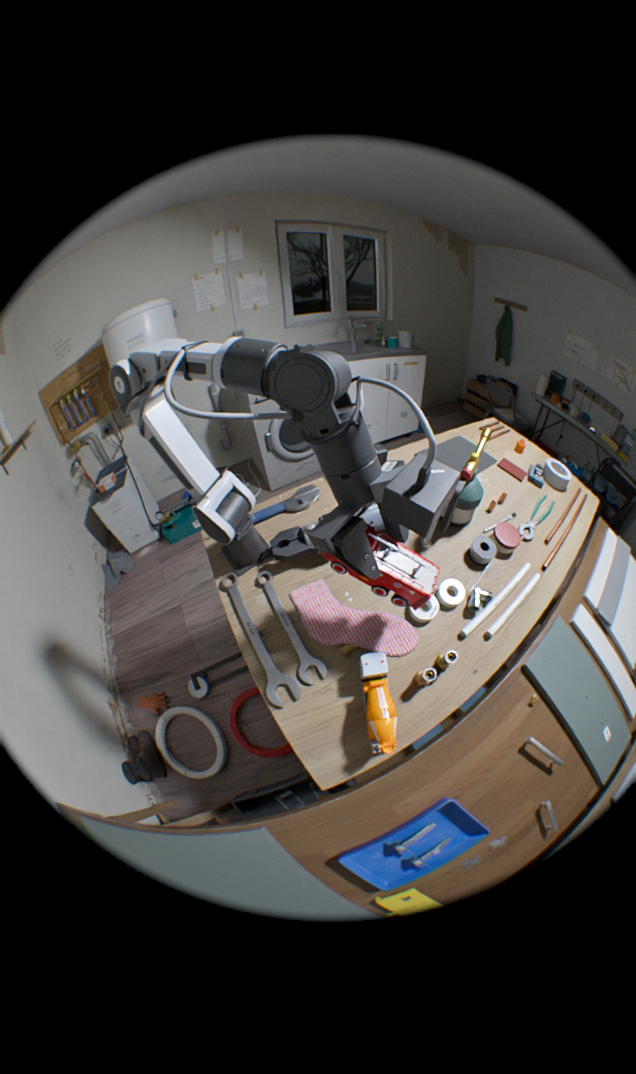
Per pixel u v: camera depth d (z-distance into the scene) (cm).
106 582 143.7
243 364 19.0
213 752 80.8
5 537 45.7
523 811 14.3
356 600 45.4
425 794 25.4
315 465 197.3
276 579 48.9
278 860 13.9
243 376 19.7
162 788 58.1
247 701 101.1
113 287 60.3
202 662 113.2
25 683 28.0
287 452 170.5
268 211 67.7
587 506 56.8
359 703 33.6
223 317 127.9
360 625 40.5
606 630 37.3
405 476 21.0
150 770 56.0
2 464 43.6
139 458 164.1
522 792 18.7
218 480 39.5
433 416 268.1
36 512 78.5
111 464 140.9
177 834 13.8
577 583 49.0
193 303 107.8
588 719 23.1
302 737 30.1
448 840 15.0
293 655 39.3
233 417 17.6
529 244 62.3
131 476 145.2
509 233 61.6
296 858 15.3
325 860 15.1
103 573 147.5
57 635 68.4
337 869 12.9
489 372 249.2
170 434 31.4
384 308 183.7
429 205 63.6
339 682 36.1
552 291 99.3
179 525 158.8
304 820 23.2
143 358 19.5
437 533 53.9
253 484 201.0
